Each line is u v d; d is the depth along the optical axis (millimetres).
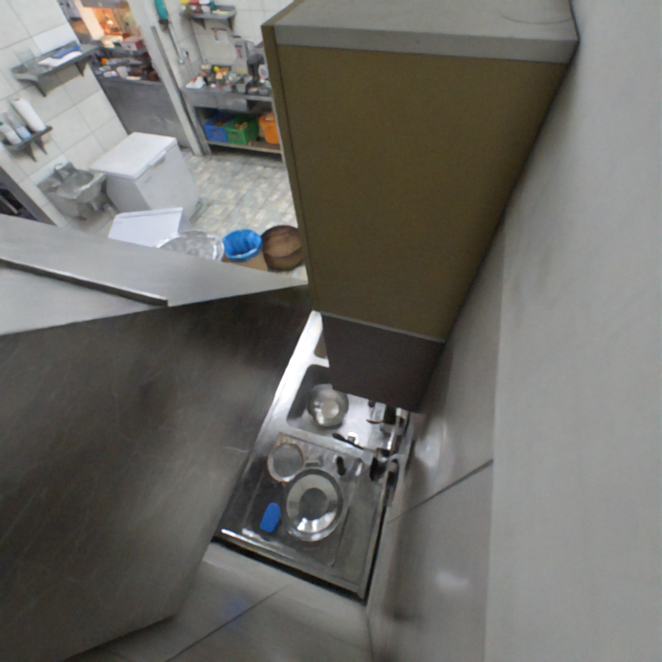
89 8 4470
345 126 426
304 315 828
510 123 368
